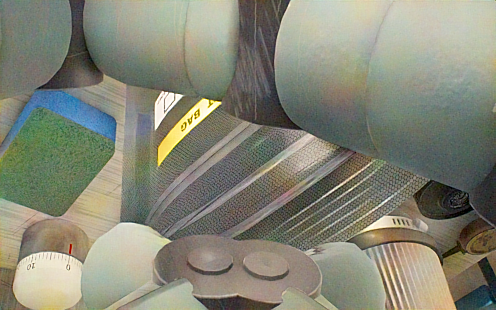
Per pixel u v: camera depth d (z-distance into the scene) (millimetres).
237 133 138
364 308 72
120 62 61
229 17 54
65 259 435
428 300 450
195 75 58
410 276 460
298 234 151
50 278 421
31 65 53
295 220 155
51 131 342
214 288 62
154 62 59
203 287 62
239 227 168
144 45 58
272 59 53
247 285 64
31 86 57
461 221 560
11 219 449
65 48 58
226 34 54
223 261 68
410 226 511
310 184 156
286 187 163
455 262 627
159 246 72
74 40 61
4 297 481
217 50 55
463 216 553
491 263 664
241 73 55
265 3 52
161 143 172
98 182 431
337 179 150
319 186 154
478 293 752
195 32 55
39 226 450
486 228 547
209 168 141
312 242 146
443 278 485
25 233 455
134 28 58
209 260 68
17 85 54
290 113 52
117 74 63
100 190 439
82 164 368
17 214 446
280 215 160
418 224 513
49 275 421
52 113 337
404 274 460
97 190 438
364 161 145
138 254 71
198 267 66
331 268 72
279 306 61
